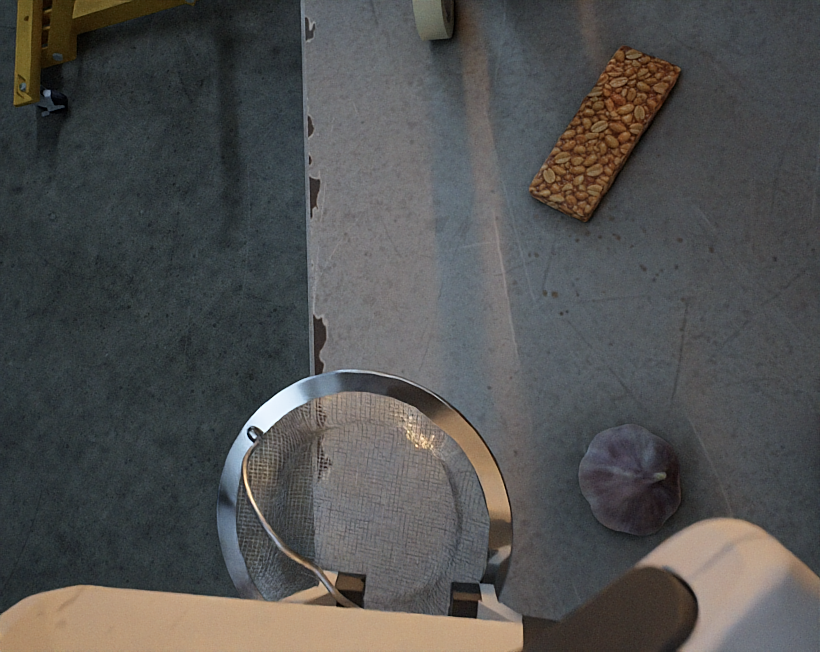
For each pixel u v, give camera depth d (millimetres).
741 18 478
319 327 483
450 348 460
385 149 509
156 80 1764
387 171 504
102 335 1602
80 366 1593
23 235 1724
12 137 1814
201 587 1401
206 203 1637
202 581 1404
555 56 500
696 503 405
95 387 1570
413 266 481
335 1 554
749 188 447
